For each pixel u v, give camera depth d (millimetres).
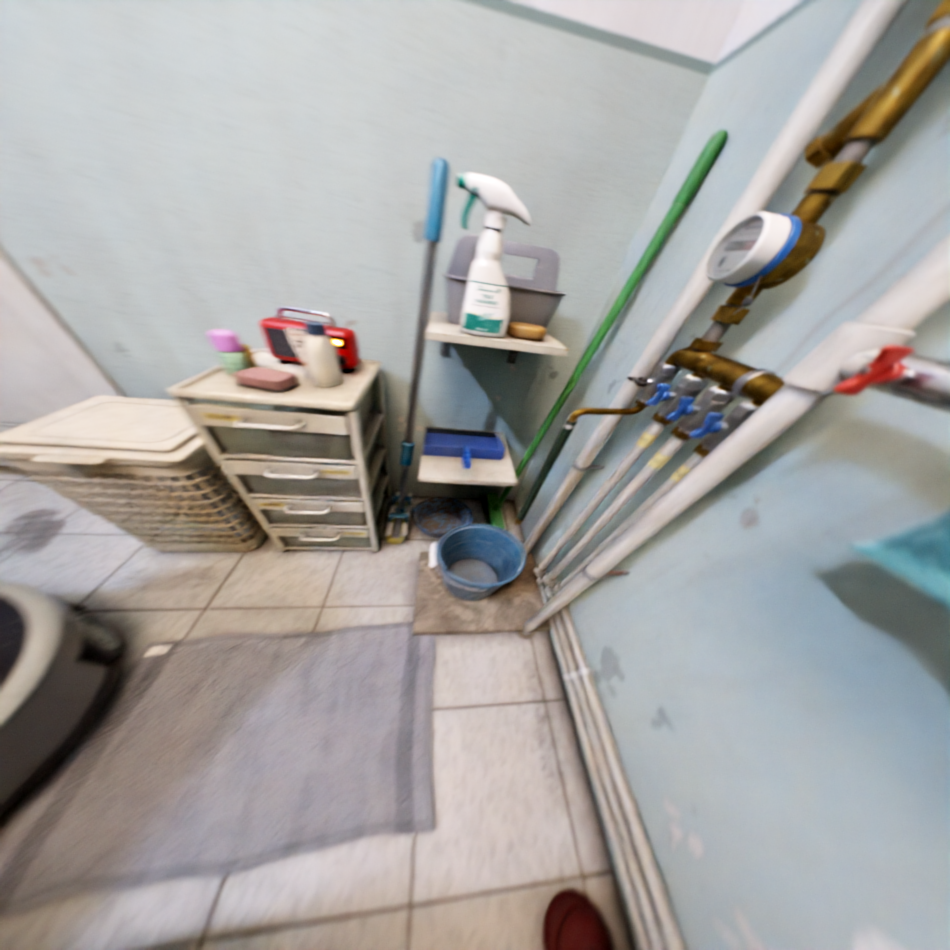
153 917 465
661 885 443
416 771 630
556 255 605
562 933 477
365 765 628
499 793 625
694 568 452
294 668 751
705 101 507
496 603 940
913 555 193
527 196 606
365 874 523
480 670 810
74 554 923
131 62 460
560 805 623
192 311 728
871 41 264
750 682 364
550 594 872
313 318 757
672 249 553
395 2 436
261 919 476
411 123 524
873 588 272
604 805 565
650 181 600
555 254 603
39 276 656
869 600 273
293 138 528
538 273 627
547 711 756
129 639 761
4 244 612
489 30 458
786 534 340
